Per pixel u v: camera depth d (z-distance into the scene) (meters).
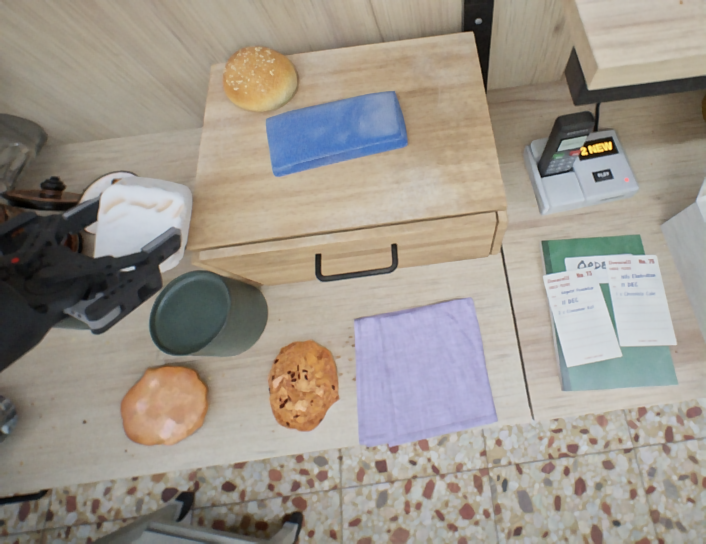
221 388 0.571
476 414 0.541
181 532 1.067
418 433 0.535
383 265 0.586
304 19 0.556
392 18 0.574
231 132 0.517
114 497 1.274
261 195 0.480
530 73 0.727
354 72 0.548
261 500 1.255
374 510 1.233
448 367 0.565
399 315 0.594
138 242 0.403
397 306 0.605
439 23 0.593
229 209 0.475
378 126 0.477
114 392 0.575
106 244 0.395
